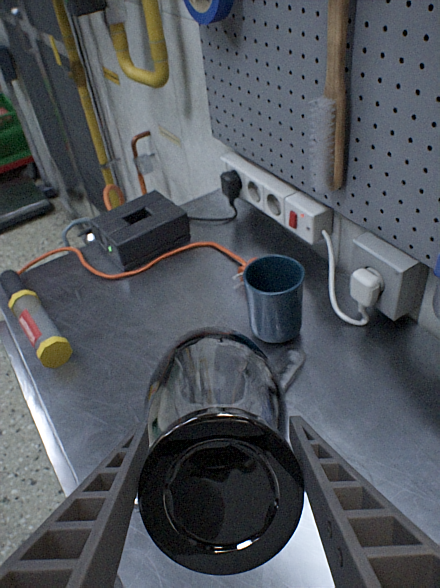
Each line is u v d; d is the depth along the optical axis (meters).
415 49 0.466
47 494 1.529
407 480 0.518
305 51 0.596
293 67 0.628
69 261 0.877
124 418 0.618
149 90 1.126
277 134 0.724
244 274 0.631
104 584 0.100
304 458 0.139
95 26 1.239
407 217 0.574
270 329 0.646
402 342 0.654
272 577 0.465
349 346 0.660
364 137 0.576
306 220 0.732
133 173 1.513
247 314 0.727
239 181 0.852
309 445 0.142
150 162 1.187
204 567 0.141
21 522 1.472
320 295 0.739
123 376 0.669
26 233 2.656
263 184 0.796
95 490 0.127
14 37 2.041
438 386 0.598
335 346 0.663
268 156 0.771
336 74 0.539
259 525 0.141
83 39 1.362
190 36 0.866
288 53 0.624
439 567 0.087
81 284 0.825
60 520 0.109
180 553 0.141
